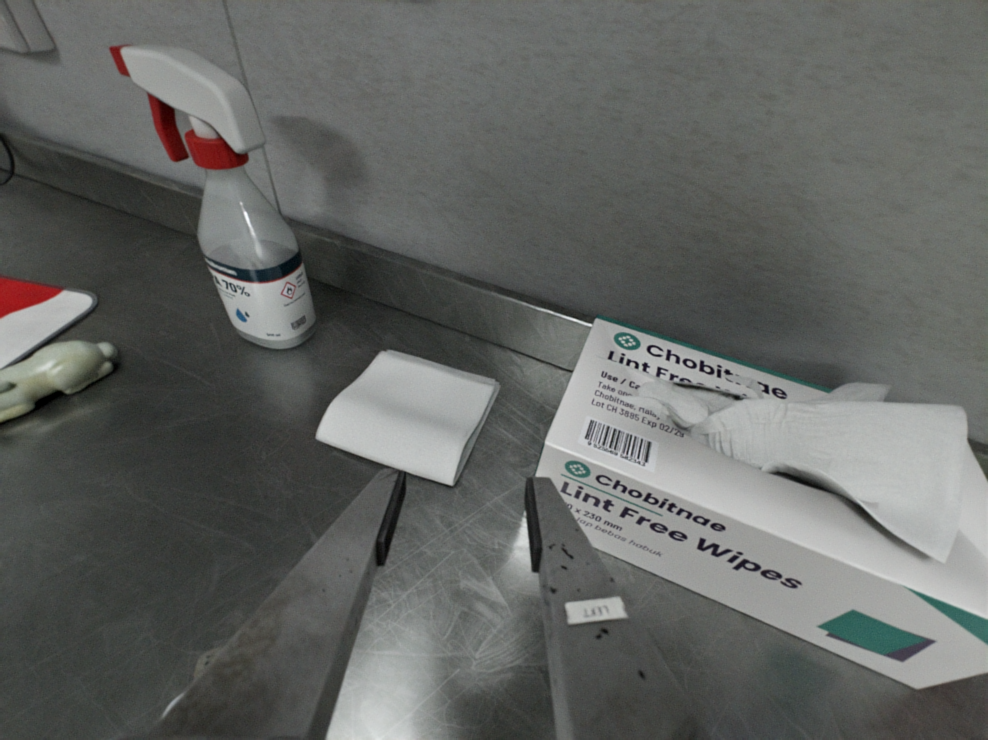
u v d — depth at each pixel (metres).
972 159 0.247
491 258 0.416
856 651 0.251
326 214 0.462
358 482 0.309
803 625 0.255
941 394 0.335
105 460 0.301
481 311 0.410
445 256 0.436
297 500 0.295
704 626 0.265
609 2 0.266
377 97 0.360
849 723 0.237
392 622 0.249
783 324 0.348
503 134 0.339
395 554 0.276
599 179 0.333
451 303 0.418
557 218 0.365
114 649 0.227
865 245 0.293
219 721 0.073
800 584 0.233
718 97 0.274
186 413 0.335
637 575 0.282
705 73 0.269
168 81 0.268
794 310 0.338
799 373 0.369
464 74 0.323
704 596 0.277
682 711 0.080
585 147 0.322
